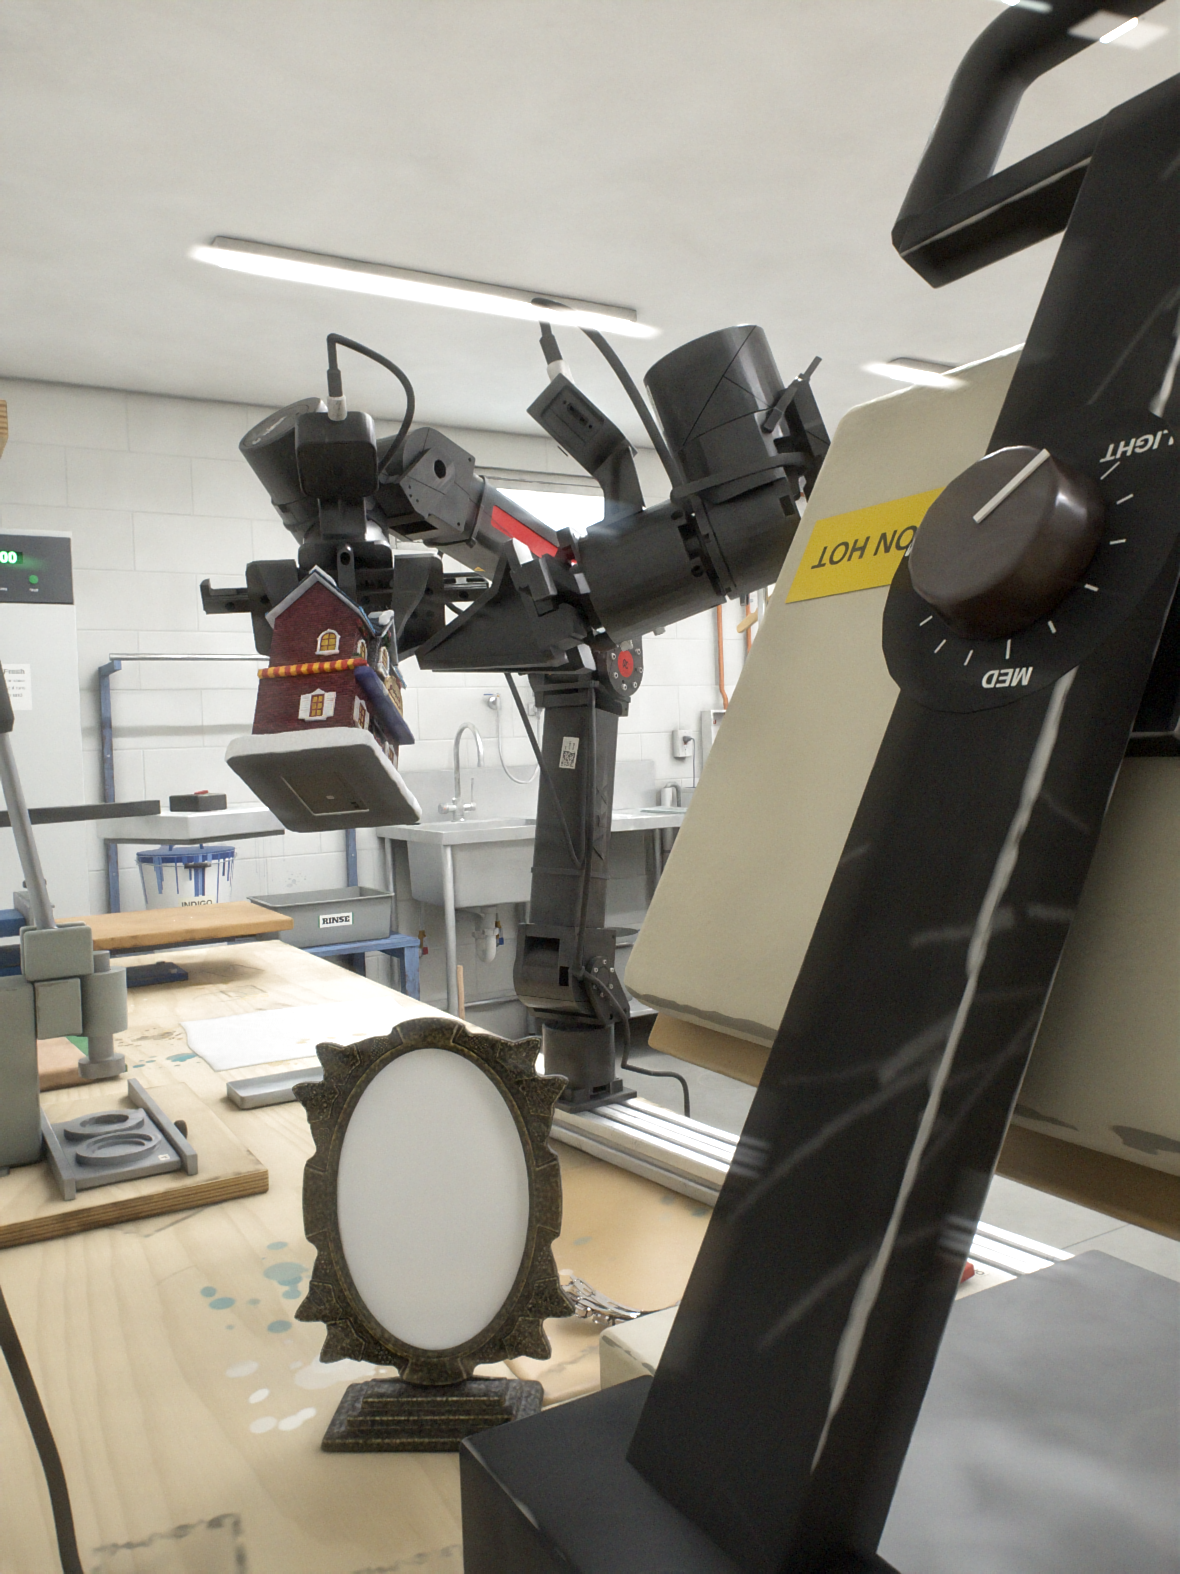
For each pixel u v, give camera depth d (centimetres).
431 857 425.0
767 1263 21.8
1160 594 23.6
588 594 57.6
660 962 34.5
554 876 100.6
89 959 97.6
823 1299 20.4
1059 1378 39.2
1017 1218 292.0
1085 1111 22.0
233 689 430.9
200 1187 89.7
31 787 343.0
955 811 23.0
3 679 95.7
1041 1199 303.2
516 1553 21.2
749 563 56.5
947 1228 20.7
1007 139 258.3
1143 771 24.2
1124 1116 21.3
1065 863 22.2
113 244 294.7
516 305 333.2
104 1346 68.8
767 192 279.3
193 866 376.2
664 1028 37.5
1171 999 21.5
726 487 55.7
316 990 169.9
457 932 475.5
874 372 421.6
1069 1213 293.9
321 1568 49.4
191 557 423.3
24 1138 94.5
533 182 270.2
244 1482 55.5
